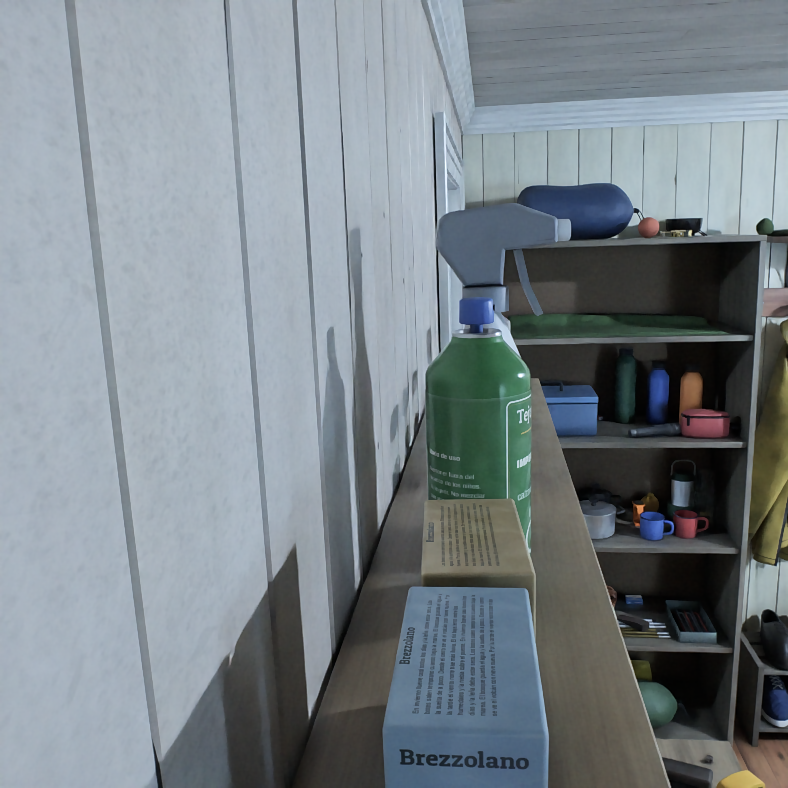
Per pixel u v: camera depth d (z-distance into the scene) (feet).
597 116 8.297
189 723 0.753
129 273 0.640
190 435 0.769
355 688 1.325
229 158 0.895
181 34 0.754
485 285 1.788
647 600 9.274
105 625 0.593
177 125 0.743
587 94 7.834
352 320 1.691
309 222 1.288
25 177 0.496
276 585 1.067
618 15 4.910
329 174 1.462
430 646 0.788
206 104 0.822
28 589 0.495
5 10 0.475
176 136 0.741
